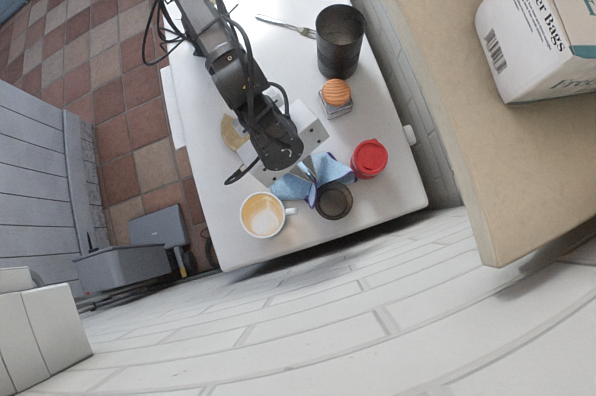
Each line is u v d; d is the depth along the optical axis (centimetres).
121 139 172.5
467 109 18.2
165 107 174.6
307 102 87.3
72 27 181.7
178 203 165.8
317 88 87.7
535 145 18.0
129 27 180.7
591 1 11.6
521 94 16.0
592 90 17.2
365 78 88.1
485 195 17.7
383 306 26.5
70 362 27.0
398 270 38.4
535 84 14.5
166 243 158.5
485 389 10.1
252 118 42.3
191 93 87.4
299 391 15.4
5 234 85.8
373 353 17.8
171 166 171.1
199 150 85.7
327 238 83.8
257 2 90.7
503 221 17.5
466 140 18.0
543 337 11.6
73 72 177.5
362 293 33.4
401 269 38.4
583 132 18.2
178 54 88.8
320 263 71.5
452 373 12.4
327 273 54.5
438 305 21.9
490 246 17.6
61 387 19.7
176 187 169.9
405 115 110.9
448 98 18.2
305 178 67.1
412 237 62.7
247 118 45.3
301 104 56.6
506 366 11.0
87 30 181.0
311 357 20.0
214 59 42.2
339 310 29.7
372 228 128.0
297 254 121.2
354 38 81.1
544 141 18.0
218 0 43.5
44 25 182.7
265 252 83.1
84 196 148.0
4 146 93.6
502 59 16.7
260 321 34.2
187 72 88.1
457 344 15.0
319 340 23.0
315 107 87.1
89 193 156.5
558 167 17.9
